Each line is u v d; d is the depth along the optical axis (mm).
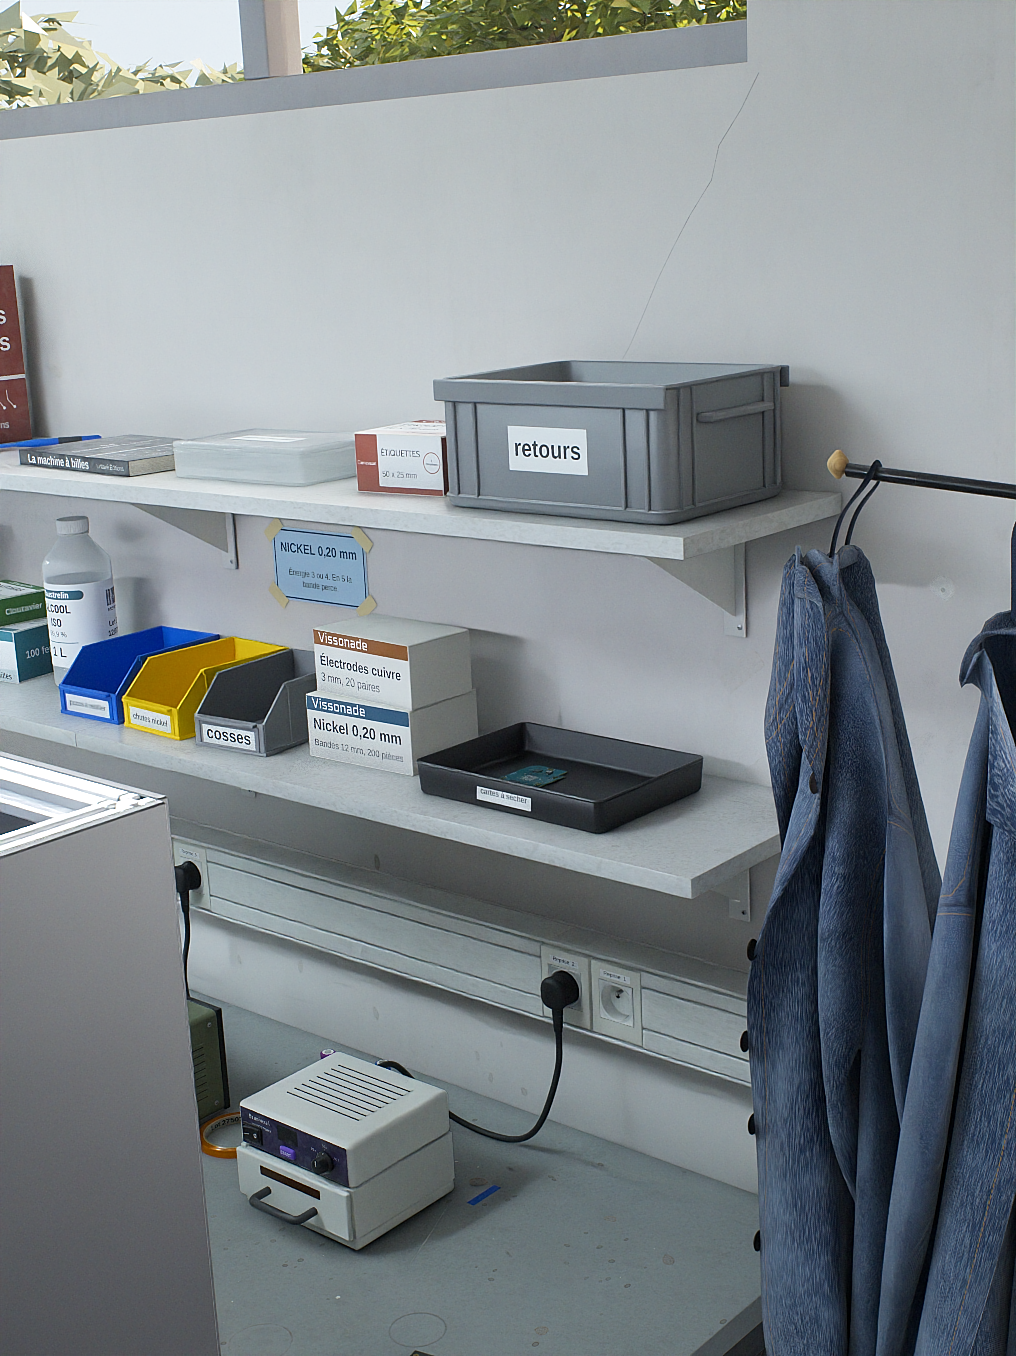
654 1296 1768
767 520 1599
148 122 2315
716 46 1760
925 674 1680
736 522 1563
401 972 2173
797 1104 1489
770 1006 1505
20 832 805
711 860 1619
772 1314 1541
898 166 1589
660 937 1958
